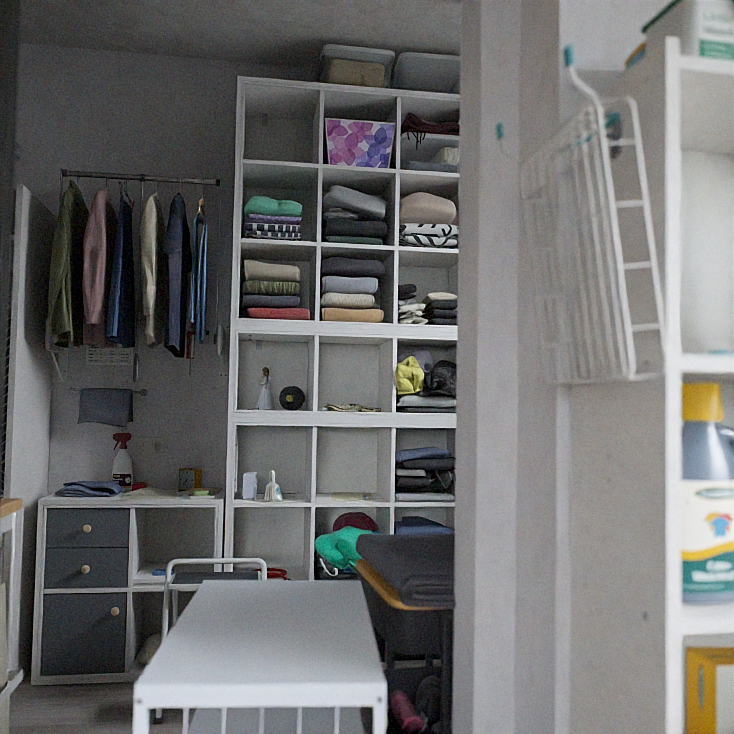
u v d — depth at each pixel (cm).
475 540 136.0
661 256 94.2
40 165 350.8
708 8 98.9
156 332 328.7
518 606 134.7
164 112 360.8
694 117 110.3
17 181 348.9
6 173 119.8
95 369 350.5
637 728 97.0
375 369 369.2
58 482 345.7
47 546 307.8
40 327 325.7
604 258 109.5
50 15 326.6
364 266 332.6
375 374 369.1
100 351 351.0
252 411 322.3
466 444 143.2
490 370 137.8
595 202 112.9
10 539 188.4
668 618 90.9
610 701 104.3
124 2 314.9
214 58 364.4
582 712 112.8
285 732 150.9
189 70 363.5
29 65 352.1
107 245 323.4
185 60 363.5
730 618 92.5
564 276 121.2
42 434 333.3
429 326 336.0
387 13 319.8
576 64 123.2
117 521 312.5
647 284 97.4
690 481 98.8
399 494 334.4
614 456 105.0
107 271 326.9
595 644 109.2
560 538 119.0
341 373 366.5
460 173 152.3
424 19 324.2
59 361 347.8
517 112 140.9
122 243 309.0
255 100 346.3
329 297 330.7
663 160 94.4
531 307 132.2
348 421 328.5
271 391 360.9
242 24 331.3
